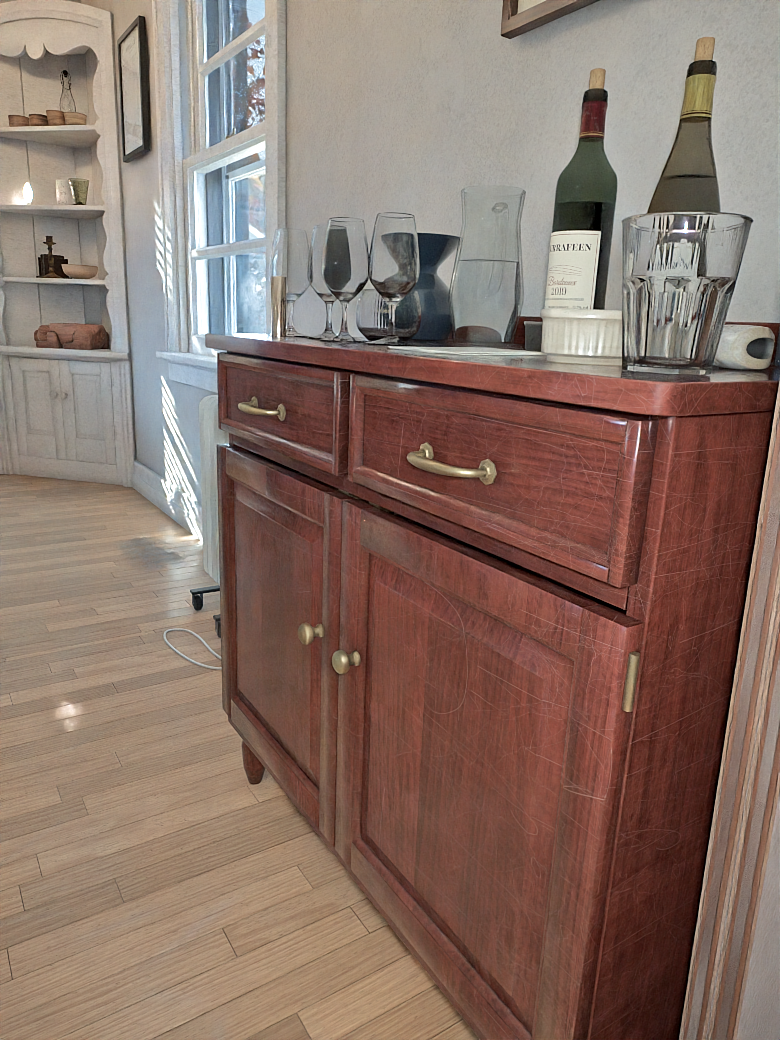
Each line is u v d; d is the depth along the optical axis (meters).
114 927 1.020
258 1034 0.877
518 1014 0.694
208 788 1.326
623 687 0.537
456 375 0.630
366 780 0.895
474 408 0.638
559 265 0.908
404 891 0.845
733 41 0.891
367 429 0.807
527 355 0.782
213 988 0.934
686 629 0.563
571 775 0.586
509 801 0.659
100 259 3.623
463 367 0.621
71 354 3.430
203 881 1.109
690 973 0.540
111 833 1.203
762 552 0.457
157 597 2.200
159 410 3.106
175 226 2.678
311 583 0.952
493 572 0.639
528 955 0.667
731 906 0.505
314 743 1.008
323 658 0.942
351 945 1.006
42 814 1.241
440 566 0.704
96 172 3.501
